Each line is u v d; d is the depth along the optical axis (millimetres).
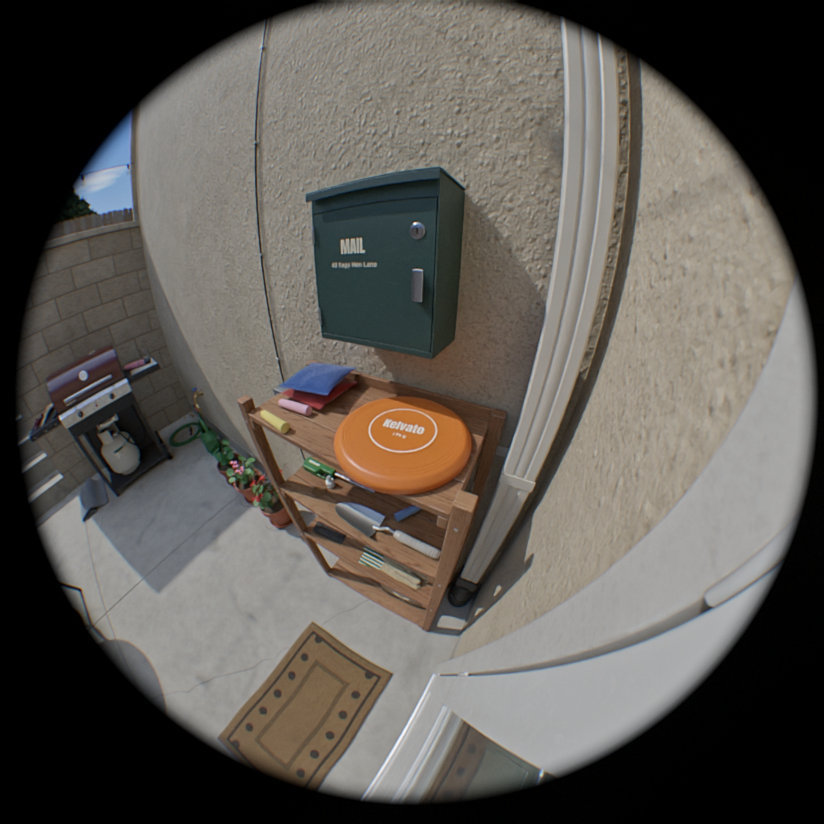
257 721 430
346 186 334
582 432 374
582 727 51
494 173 338
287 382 575
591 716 52
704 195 86
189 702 385
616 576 104
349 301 456
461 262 447
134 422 1504
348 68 295
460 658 424
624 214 270
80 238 770
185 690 423
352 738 455
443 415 519
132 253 1260
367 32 228
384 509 658
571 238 278
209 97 423
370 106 340
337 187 340
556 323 345
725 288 84
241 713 436
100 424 1082
